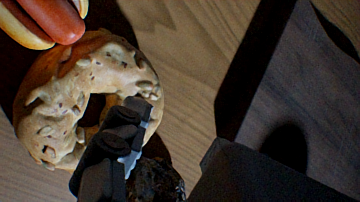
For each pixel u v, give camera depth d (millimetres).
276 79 310
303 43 329
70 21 164
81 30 169
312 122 364
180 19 256
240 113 293
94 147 95
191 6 261
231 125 294
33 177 204
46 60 178
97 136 99
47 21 161
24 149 198
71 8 166
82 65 183
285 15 311
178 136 273
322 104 371
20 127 175
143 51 240
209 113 292
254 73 304
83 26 170
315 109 363
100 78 195
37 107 172
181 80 266
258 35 318
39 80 172
